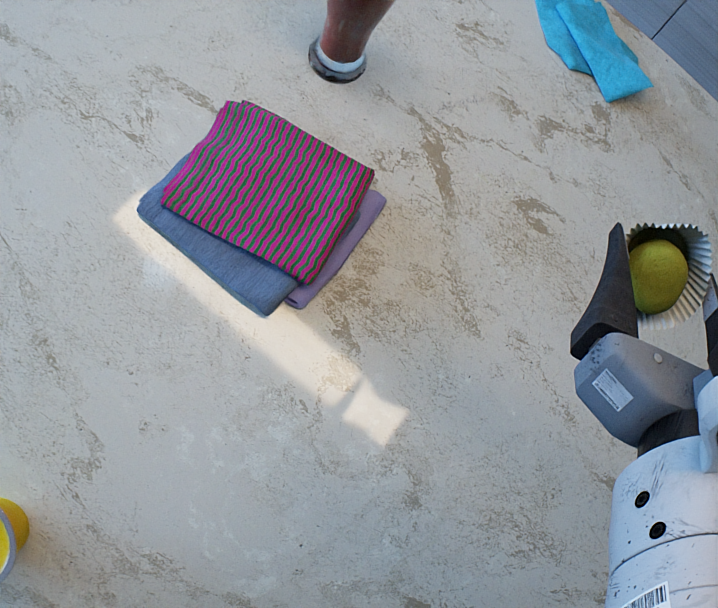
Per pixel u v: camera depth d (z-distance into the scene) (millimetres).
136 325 705
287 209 711
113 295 717
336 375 685
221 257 714
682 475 226
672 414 267
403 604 592
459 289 715
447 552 612
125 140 779
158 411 673
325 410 672
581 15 818
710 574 179
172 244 736
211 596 603
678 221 737
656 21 1215
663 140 777
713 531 196
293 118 787
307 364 689
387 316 706
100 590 605
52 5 844
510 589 590
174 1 844
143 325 705
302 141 741
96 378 685
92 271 726
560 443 648
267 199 718
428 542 617
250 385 682
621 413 285
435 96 798
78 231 741
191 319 707
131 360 692
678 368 282
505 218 743
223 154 742
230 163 736
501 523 620
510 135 780
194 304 713
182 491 644
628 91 772
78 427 667
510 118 788
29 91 801
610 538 246
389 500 636
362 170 731
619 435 289
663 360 284
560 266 721
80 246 735
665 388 270
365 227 729
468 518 624
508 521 620
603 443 644
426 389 677
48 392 680
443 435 659
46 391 680
